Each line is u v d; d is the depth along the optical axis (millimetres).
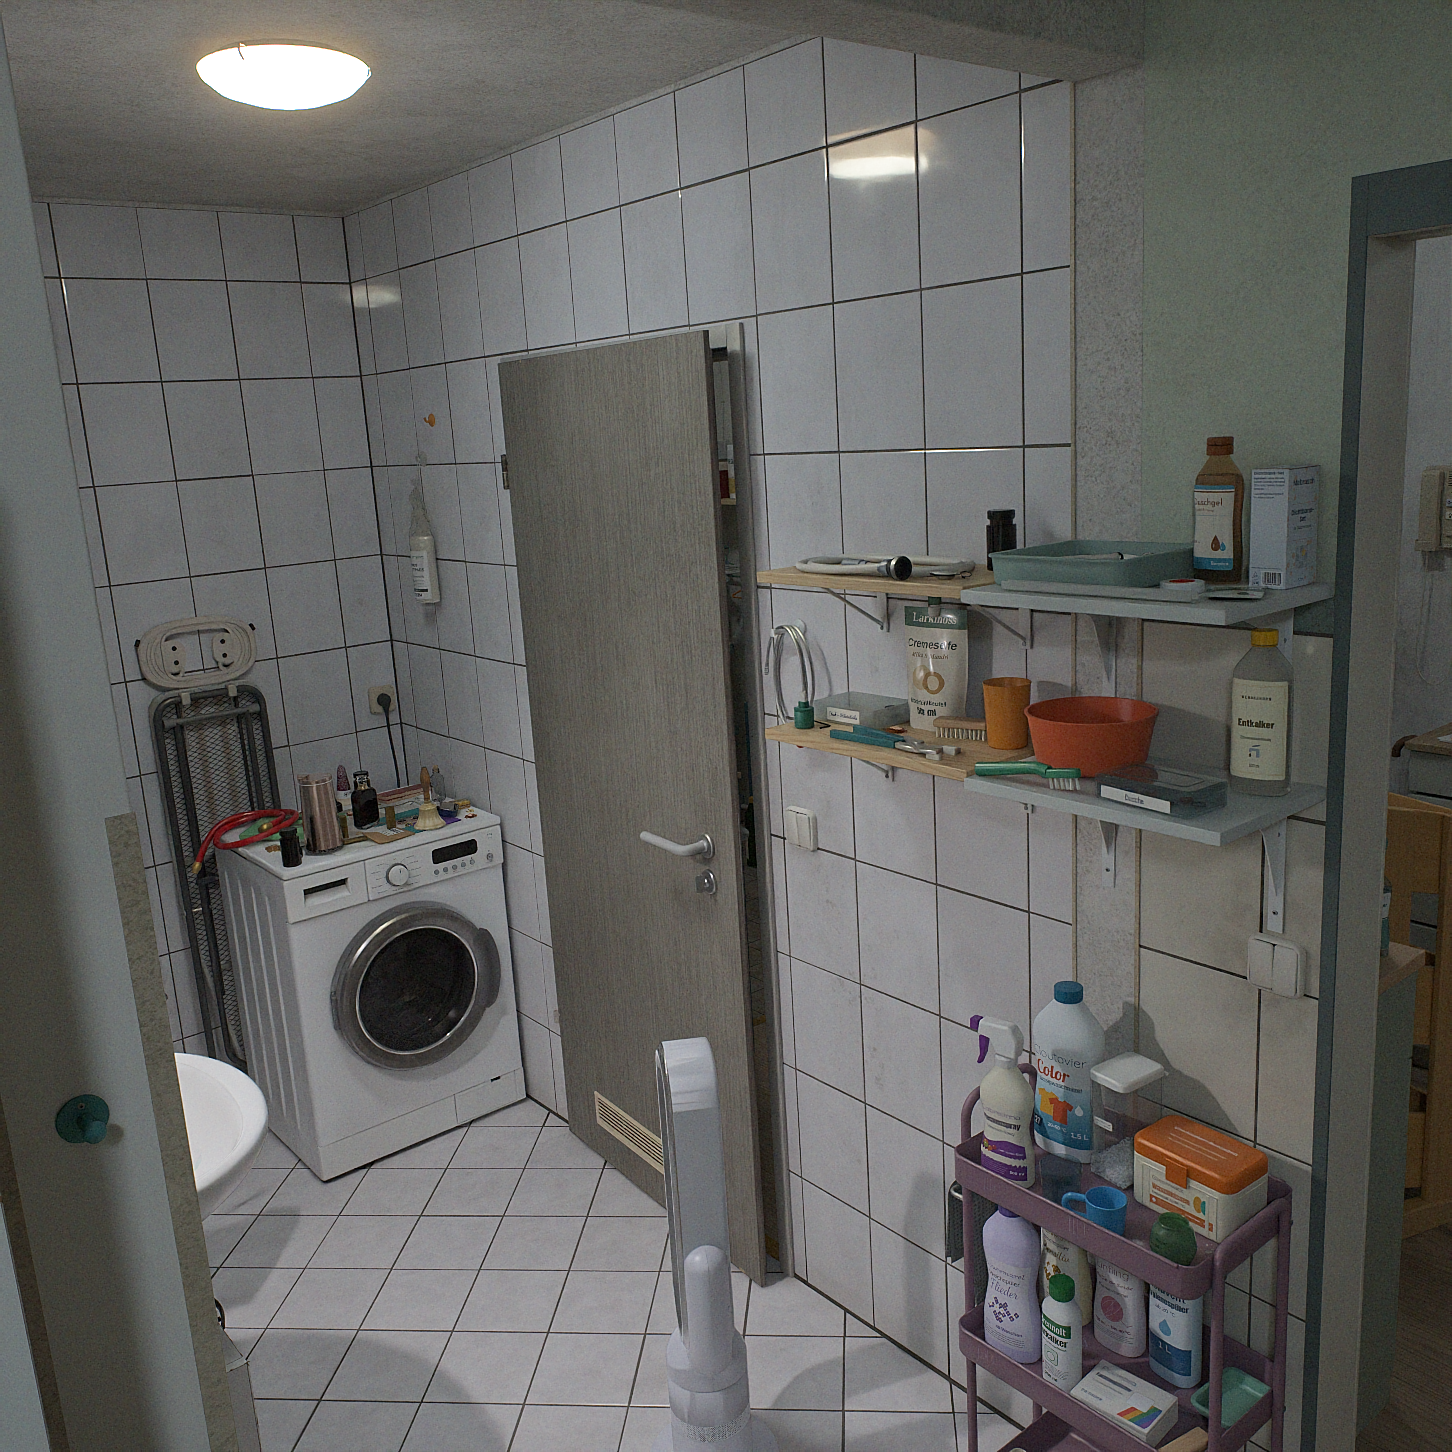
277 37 2065
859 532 2326
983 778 1879
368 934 3307
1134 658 1936
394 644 3896
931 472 2173
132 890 1064
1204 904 1921
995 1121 1985
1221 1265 1719
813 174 2255
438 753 3800
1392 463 1694
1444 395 3517
